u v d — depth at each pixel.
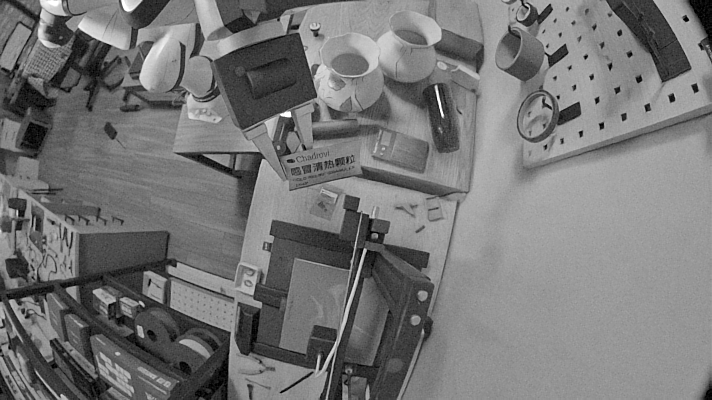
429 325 0.552
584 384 0.136
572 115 0.227
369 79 0.462
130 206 1.372
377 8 0.595
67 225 0.615
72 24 0.153
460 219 0.621
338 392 0.437
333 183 0.635
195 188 1.376
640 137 0.123
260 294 0.558
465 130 0.580
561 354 0.194
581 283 0.203
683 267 0.057
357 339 0.525
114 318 0.730
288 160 0.286
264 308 0.577
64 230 0.598
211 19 0.149
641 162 0.125
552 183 0.294
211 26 0.154
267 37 0.178
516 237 0.370
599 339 0.145
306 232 0.577
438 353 0.532
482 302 0.425
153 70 0.384
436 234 0.630
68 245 0.605
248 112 0.215
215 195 1.375
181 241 1.364
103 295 0.660
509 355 0.294
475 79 0.535
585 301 0.188
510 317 0.328
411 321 0.165
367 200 0.633
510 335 0.311
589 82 0.185
